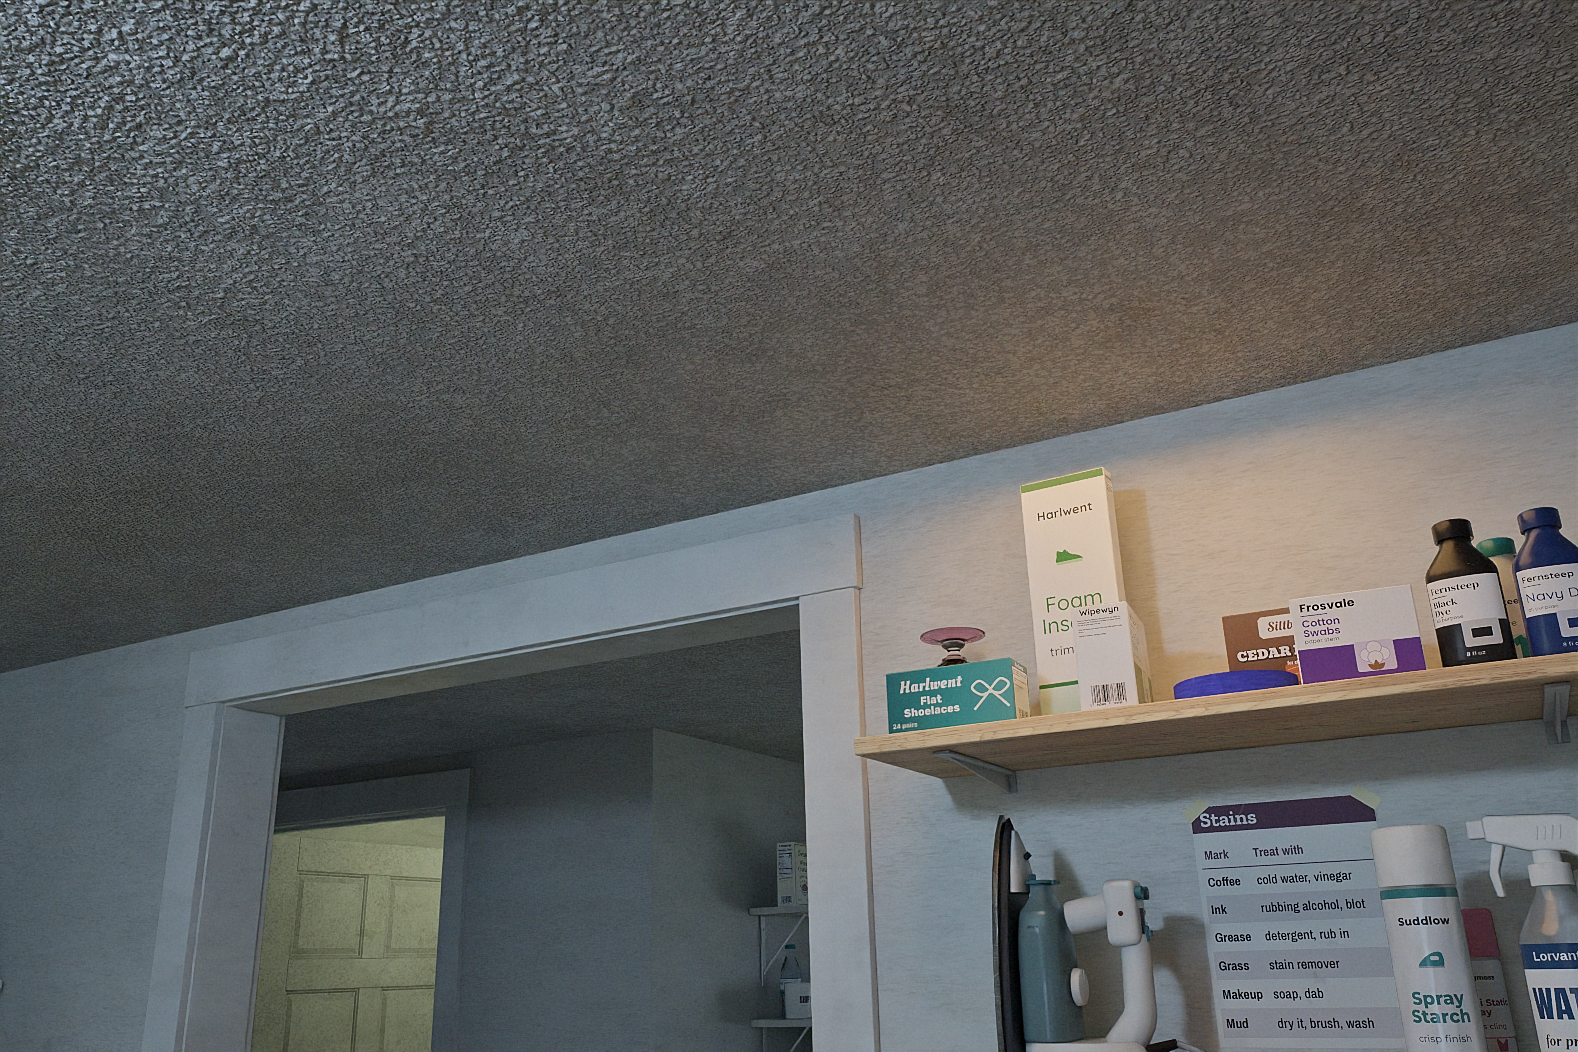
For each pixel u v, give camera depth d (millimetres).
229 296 1237
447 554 2014
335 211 1105
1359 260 1229
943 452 1665
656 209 1115
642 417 1534
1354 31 922
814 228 1150
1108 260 1217
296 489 1729
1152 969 1279
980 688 1394
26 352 1335
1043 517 1506
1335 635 1210
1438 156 1071
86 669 2545
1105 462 1585
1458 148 1061
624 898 3398
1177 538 1513
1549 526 1168
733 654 2710
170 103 963
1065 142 1039
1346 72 965
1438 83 980
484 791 3744
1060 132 1026
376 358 1369
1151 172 1082
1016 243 1183
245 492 1735
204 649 2375
